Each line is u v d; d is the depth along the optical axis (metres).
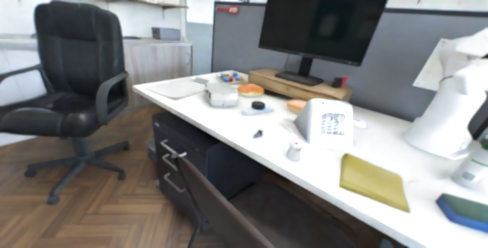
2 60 1.379
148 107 2.414
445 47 0.669
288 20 0.977
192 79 1.200
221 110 0.835
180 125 0.939
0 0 1.501
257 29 1.339
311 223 0.687
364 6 0.778
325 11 0.867
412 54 0.887
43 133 0.977
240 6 1.368
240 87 1.019
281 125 0.764
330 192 0.469
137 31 2.330
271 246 0.257
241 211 0.701
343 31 0.843
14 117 0.957
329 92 0.885
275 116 0.837
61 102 1.229
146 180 1.378
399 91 0.956
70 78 1.304
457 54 0.450
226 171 0.983
